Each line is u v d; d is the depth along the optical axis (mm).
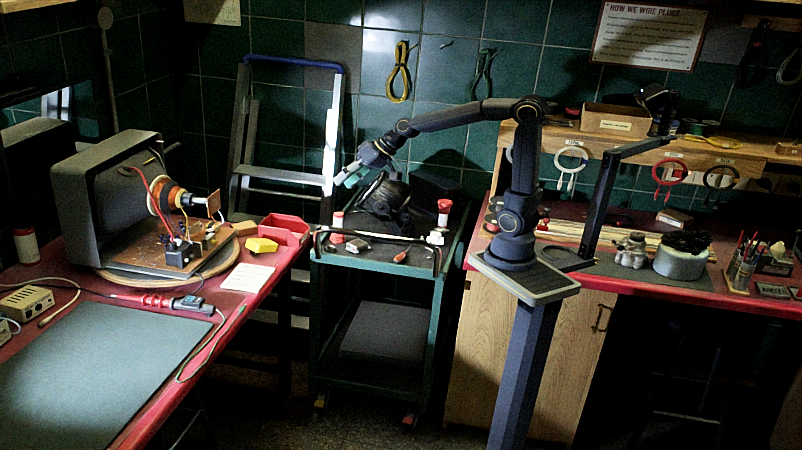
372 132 2545
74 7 1983
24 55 1830
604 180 1737
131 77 2324
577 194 2498
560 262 1839
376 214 2211
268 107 2583
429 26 2308
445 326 2748
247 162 2622
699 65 2192
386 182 2181
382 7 2309
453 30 2298
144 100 2427
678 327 2200
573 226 2276
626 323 2729
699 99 2244
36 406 1413
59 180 1741
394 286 2876
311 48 2435
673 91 1797
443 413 2547
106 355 1582
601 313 2027
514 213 1682
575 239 2186
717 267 2102
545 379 2240
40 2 1471
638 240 2037
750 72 2171
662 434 2518
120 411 1416
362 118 2526
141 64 2367
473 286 2117
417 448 2375
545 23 2225
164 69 2516
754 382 2646
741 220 2418
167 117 2601
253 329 2957
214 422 2427
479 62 2309
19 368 1519
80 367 1536
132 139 1950
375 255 2160
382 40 2365
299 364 2757
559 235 2206
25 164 1789
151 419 1414
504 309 2136
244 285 1901
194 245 1918
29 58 1849
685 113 2275
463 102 2415
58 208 1789
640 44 2190
